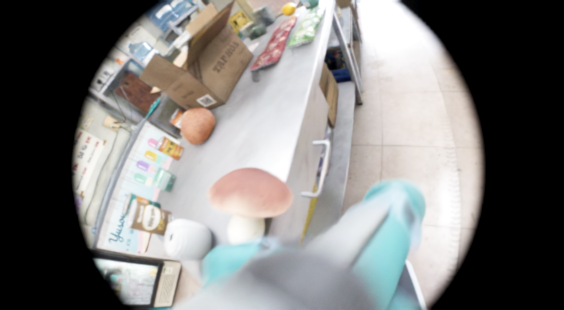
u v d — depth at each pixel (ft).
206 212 1.125
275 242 0.252
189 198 1.316
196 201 1.242
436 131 2.526
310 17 1.581
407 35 3.713
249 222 0.722
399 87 3.303
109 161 4.070
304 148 1.138
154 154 3.852
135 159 3.437
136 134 3.411
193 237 0.851
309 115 1.096
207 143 1.517
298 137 0.983
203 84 1.429
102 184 3.893
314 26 1.380
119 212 3.098
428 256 1.916
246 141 1.203
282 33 1.743
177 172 1.648
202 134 1.476
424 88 2.934
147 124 3.623
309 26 1.442
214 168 1.282
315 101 1.270
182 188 1.450
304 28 1.483
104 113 3.785
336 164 2.688
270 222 0.833
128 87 3.768
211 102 1.684
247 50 1.832
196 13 5.757
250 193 0.624
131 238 3.297
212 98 1.610
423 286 1.766
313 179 1.285
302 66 1.261
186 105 1.847
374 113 3.432
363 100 3.718
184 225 0.859
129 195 1.365
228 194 0.623
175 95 1.682
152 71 1.265
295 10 2.036
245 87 1.606
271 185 0.678
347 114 2.953
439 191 2.182
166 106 5.590
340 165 2.644
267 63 1.500
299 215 1.130
